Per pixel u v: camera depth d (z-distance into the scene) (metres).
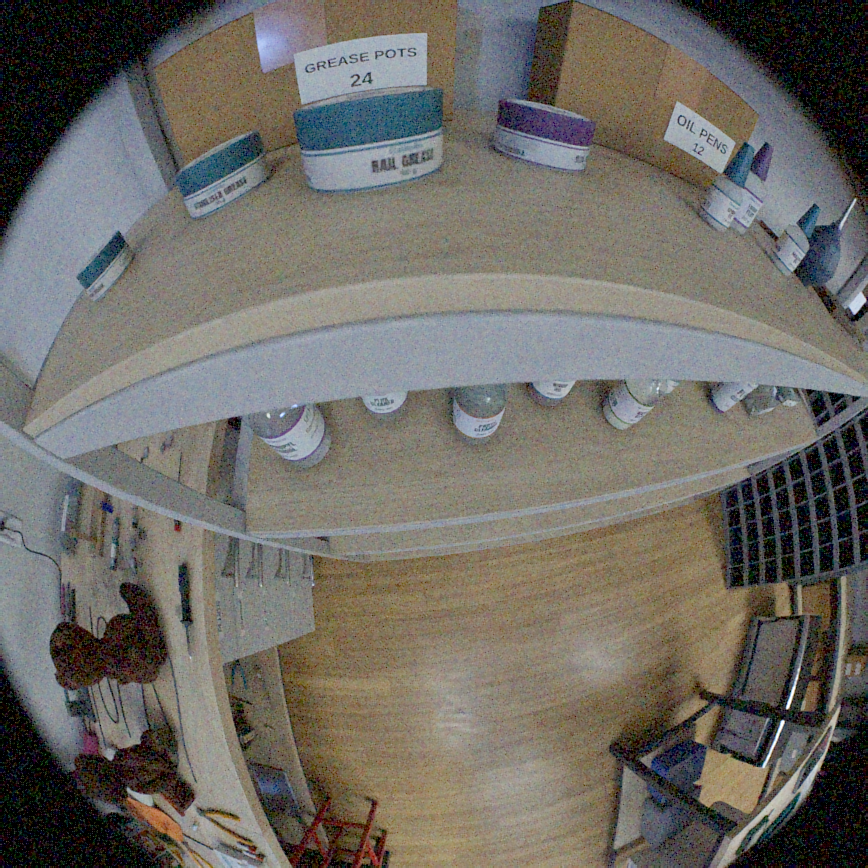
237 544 0.454
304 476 0.374
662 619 1.028
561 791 0.729
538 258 0.068
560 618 1.053
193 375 0.072
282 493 0.365
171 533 0.367
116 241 0.066
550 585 1.103
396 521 0.358
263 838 0.160
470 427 0.350
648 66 0.063
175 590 0.334
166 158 0.116
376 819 0.663
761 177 0.069
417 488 0.374
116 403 0.068
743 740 0.510
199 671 0.290
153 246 0.087
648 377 0.107
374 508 0.363
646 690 0.905
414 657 0.994
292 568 0.743
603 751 0.802
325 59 0.075
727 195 0.082
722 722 0.742
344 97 0.059
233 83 0.064
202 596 0.338
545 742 0.847
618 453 0.398
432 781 0.775
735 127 0.072
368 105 0.052
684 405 0.436
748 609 0.992
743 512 1.041
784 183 0.125
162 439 0.428
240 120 0.096
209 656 0.306
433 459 0.388
